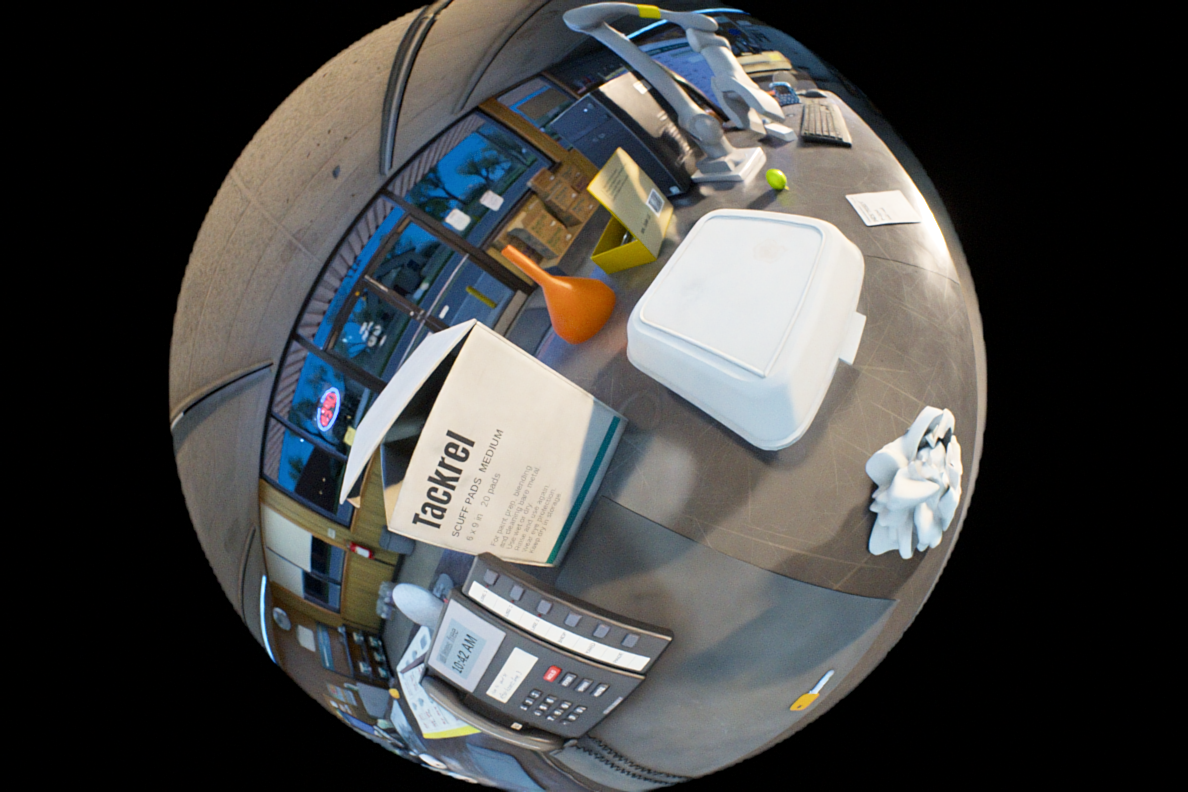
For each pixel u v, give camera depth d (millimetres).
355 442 304
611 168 399
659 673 161
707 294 242
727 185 417
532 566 347
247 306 910
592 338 493
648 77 287
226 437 895
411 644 454
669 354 250
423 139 2267
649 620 207
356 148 1148
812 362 160
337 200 1552
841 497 146
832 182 228
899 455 95
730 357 197
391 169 2060
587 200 3182
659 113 411
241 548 851
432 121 1980
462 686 160
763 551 178
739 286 218
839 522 138
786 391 162
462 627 190
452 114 2178
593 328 486
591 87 3380
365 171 1651
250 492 1513
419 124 1782
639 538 267
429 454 224
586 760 88
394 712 310
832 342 160
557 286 470
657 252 467
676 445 294
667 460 294
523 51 1545
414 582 2776
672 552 235
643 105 387
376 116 981
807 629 101
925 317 103
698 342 225
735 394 191
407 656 439
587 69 3175
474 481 249
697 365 221
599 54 3120
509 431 268
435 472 227
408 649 453
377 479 3063
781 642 111
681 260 288
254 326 1148
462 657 176
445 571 492
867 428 148
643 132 409
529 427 280
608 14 133
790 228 192
